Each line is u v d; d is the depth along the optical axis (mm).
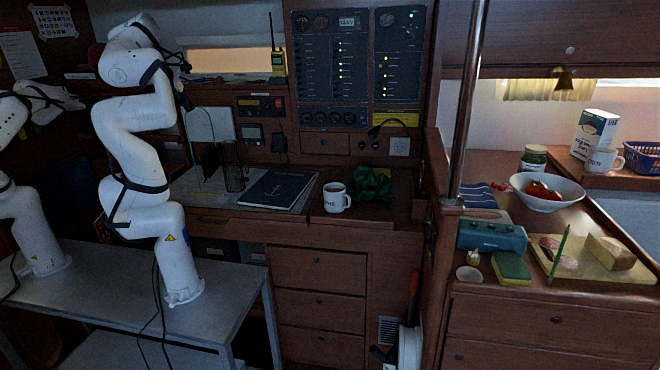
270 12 1403
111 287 1086
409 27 1252
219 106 1510
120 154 761
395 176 1453
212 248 1605
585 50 1114
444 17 1080
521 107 1489
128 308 1004
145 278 1117
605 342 799
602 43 1096
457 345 897
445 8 1069
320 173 1509
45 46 1511
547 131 1501
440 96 1545
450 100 1544
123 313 988
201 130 1574
